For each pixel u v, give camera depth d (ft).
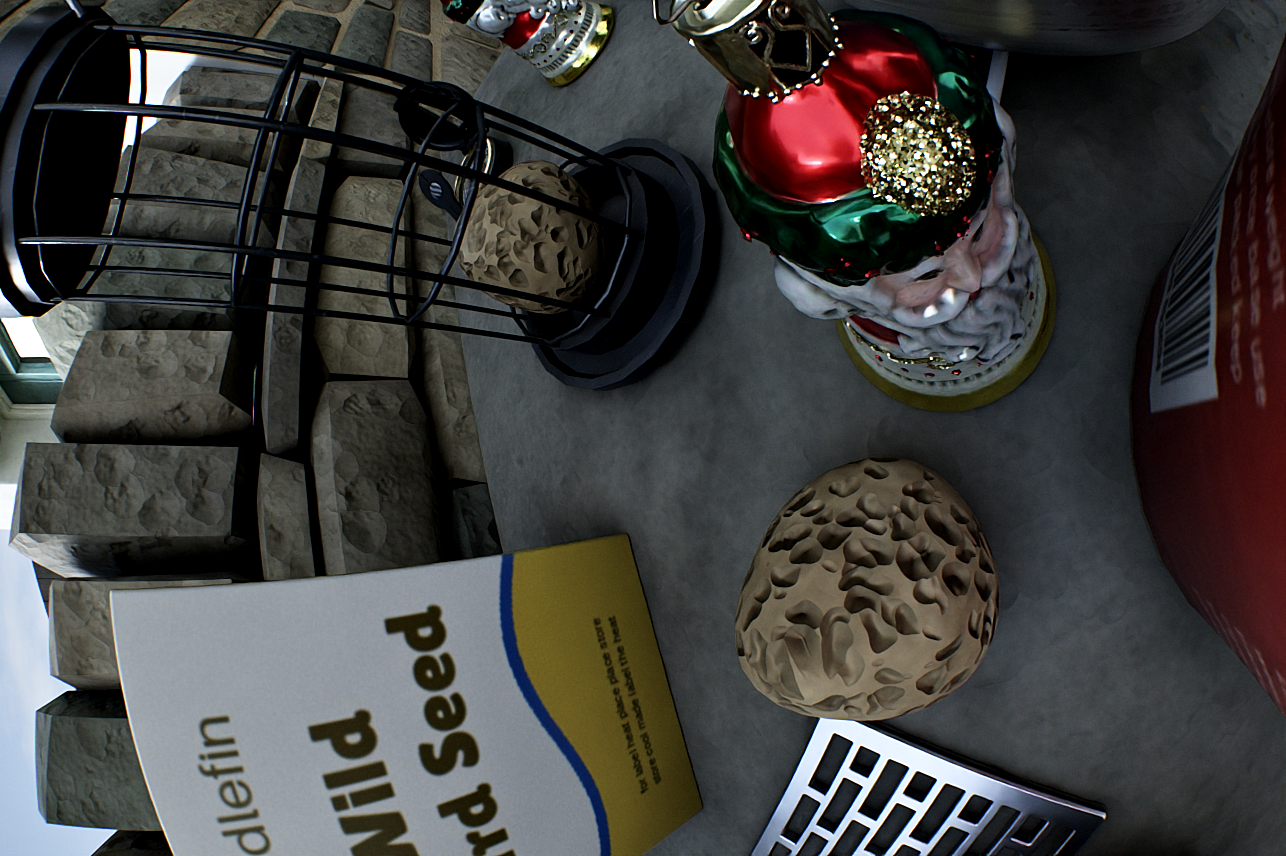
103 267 0.249
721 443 0.483
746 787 0.436
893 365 0.299
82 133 0.185
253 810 0.208
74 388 0.444
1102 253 0.206
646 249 0.460
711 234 0.457
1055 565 0.244
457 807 0.315
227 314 0.766
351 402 0.867
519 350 0.777
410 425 0.934
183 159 0.708
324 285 0.428
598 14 0.595
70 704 0.320
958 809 0.252
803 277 0.197
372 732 0.304
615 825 0.396
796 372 0.420
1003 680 0.262
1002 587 0.275
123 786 0.301
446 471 1.027
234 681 0.248
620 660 0.496
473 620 0.408
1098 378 0.221
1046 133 0.220
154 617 0.222
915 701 0.200
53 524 0.374
